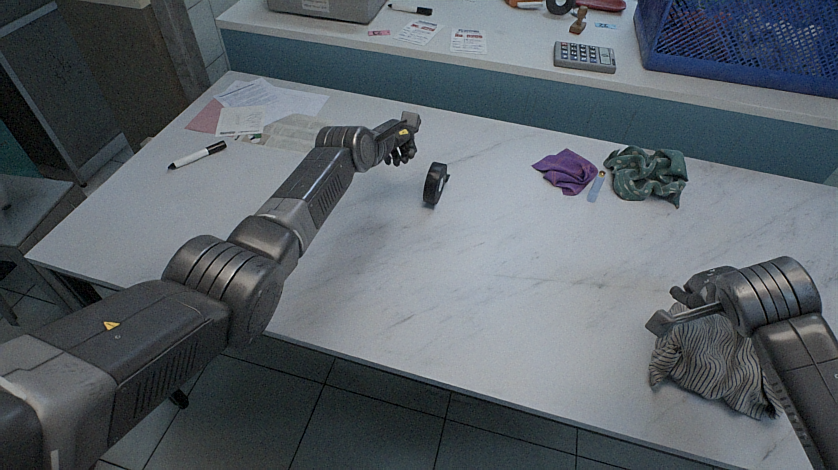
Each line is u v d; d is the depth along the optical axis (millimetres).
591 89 1125
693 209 961
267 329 747
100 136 2072
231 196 950
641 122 1151
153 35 1149
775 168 1140
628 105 1129
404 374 714
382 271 831
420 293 802
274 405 1417
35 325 1576
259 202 941
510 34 1246
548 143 1099
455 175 1012
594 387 695
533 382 698
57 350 271
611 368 716
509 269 842
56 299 1404
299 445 1343
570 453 1346
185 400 1387
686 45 1065
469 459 1328
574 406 675
